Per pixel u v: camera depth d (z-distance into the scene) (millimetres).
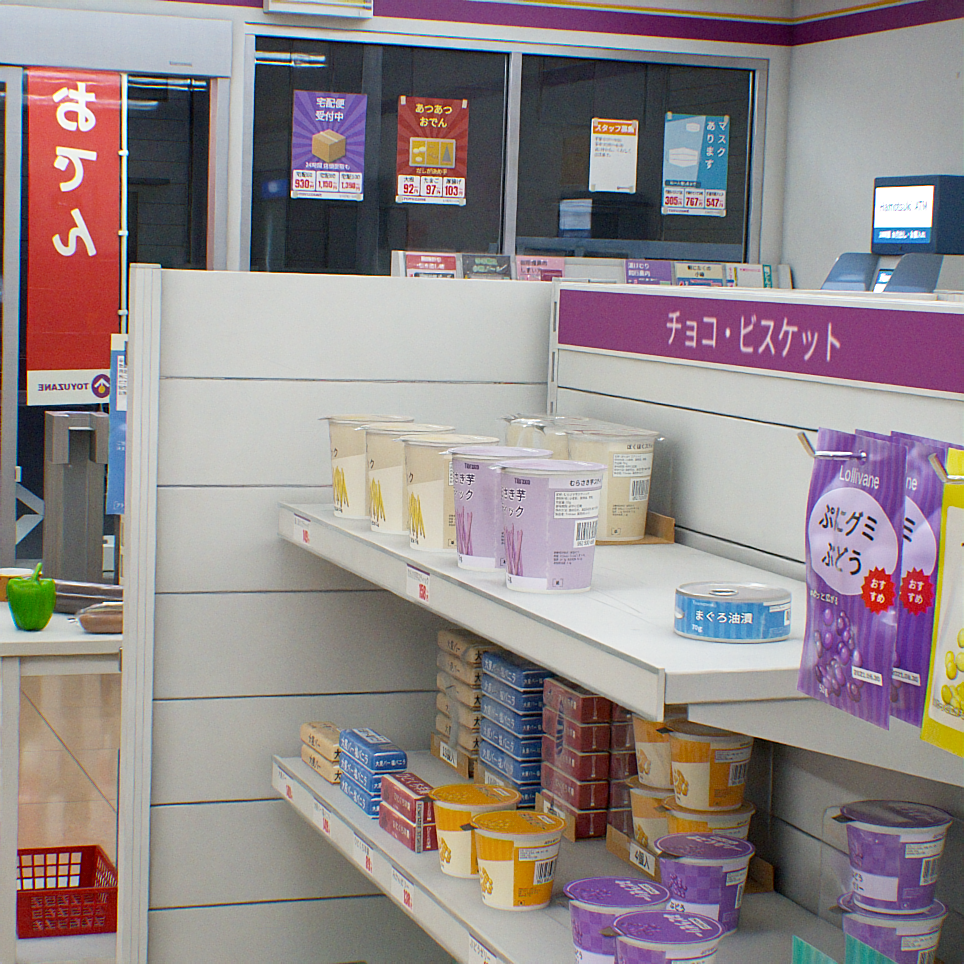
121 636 3902
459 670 2161
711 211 9631
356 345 2214
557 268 9307
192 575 2182
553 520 1636
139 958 2185
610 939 1521
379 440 1967
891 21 8835
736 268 9585
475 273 9180
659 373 2010
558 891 1767
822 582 1283
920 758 1422
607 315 2112
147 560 2147
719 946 1635
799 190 9560
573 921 1541
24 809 5696
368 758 1976
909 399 1604
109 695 7188
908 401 1605
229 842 2223
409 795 1874
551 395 2256
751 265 9611
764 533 1817
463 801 1793
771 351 1797
